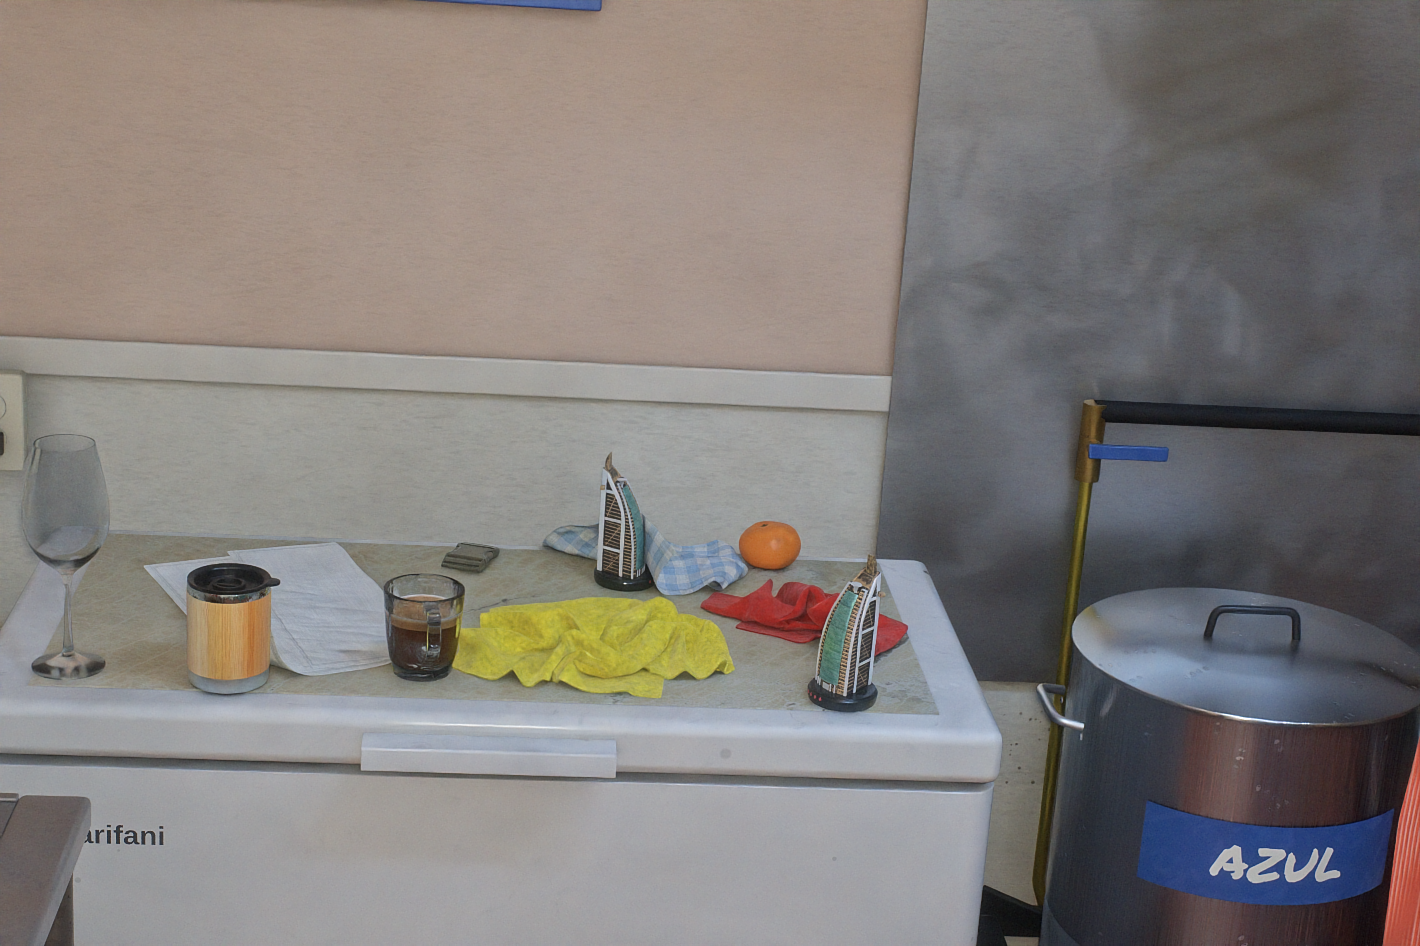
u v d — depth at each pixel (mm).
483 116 2686
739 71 2691
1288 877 2496
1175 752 2486
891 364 2812
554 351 2777
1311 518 2898
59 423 2761
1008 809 3004
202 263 2715
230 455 2788
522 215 2725
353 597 2528
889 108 2717
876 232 2761
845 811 2327
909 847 2344
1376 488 2892
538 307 2759
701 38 2677
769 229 2750
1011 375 2814
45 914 1763
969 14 2678
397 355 2757
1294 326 2820
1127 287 2790
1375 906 2575
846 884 2352
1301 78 2728
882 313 2791
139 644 2375
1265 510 2890
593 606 2518
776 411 2819
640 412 2808
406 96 2673
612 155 2711
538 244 2736
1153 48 2705
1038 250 2769
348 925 2326
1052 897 2689
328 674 2334
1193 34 2703
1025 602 2905
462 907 2329
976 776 2322
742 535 2705
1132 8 2689
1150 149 2741
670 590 2614
